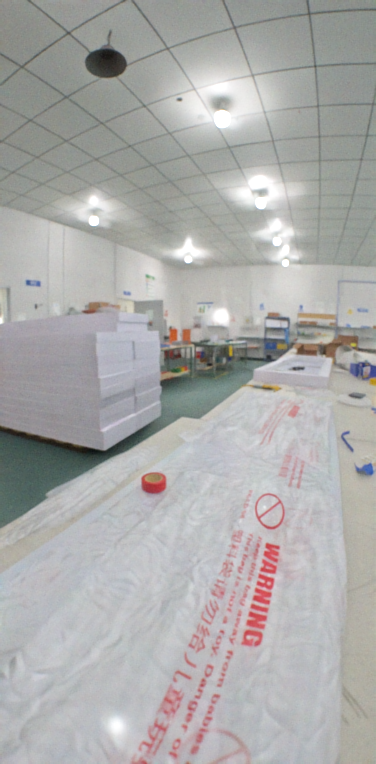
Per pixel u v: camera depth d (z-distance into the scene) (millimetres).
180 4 1022
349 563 407
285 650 249
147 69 1719
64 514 561
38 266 5395
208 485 667
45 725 158
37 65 1478
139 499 621
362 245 6356
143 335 2866
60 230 5711
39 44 1252
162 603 330
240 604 333
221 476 726
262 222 5776
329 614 290
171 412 3899
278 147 2925
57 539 474
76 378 2332
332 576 355
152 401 3191
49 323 2780
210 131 2722
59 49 1352
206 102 2196
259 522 498
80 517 556
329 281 9058
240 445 854
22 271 5068
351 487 648
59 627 280
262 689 206
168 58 1589
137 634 284
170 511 544
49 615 316
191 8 1057
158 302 8557
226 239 7210
